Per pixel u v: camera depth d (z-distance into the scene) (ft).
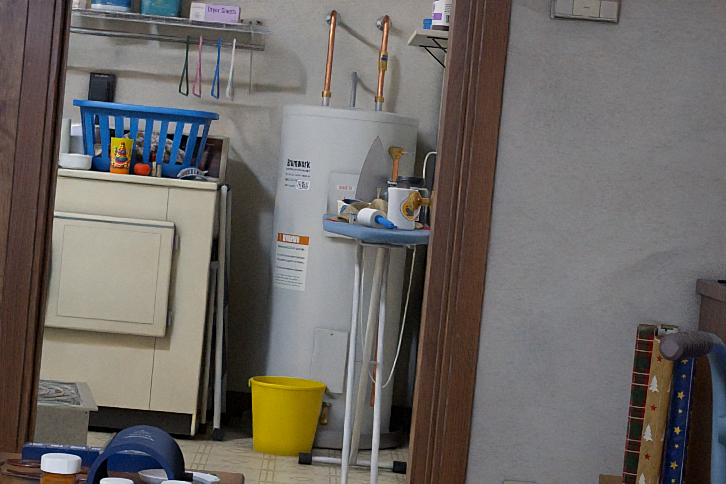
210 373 23.501
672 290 13.316
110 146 22.373
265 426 21.609
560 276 13.293
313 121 22.558
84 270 21.748
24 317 13.172
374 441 19.063
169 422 22.036
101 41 24.231
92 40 24.228
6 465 7.693
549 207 13.271
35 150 13.126
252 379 21.775
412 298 24.463
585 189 13.272
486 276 13.280
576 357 13.319
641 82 13.250
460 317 13.245
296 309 22.642
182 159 22.613
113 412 22.015
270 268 23.139
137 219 21.765
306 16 24.280
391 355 23.052
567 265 13.291
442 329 13.456
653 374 11.970
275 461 21.147
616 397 13.338
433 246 13.690
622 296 13.309
